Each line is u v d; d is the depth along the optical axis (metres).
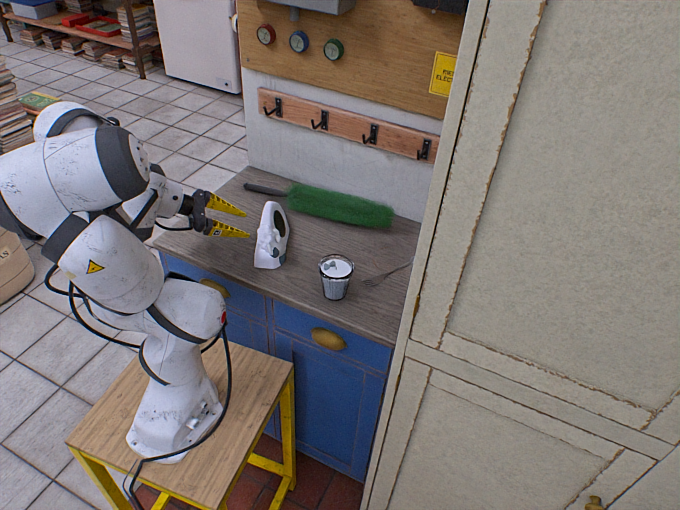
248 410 1.110
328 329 1.220
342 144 1.436
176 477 0.985
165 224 2.764
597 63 0.508
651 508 0.885
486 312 0.788
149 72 4.362
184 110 3.839
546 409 0.850
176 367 0.946
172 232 1.367
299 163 1.554
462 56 0.558
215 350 1.229
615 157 0.556
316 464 1.785
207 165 3.256
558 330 0.744
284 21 1.260
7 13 5.095
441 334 0.855
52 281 2.377
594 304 0.688
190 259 1.299
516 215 0.659
